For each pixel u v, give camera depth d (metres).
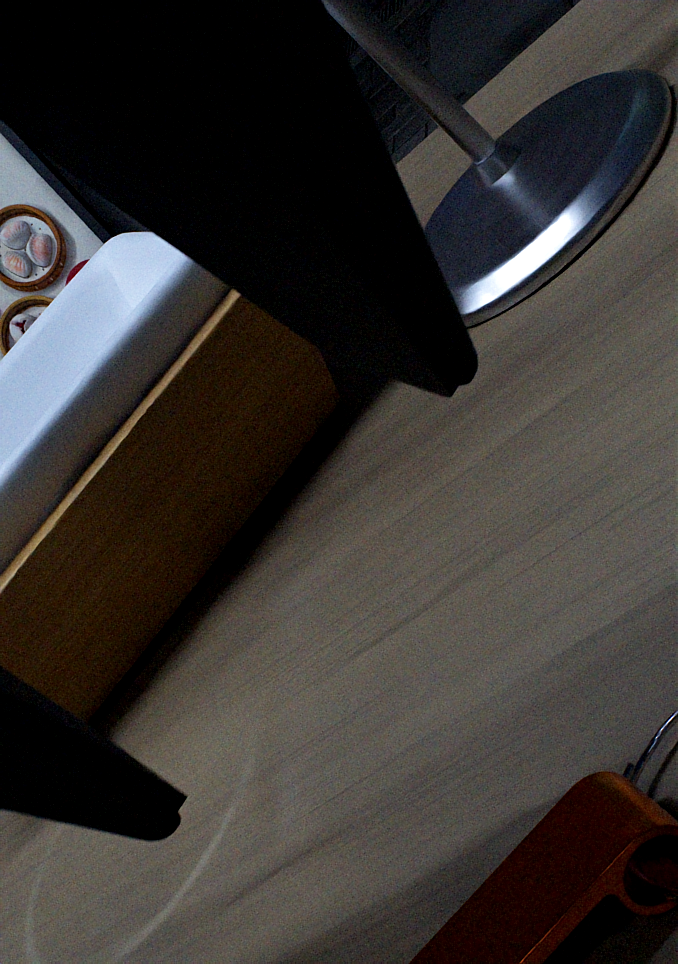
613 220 0.253
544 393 0.230
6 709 0.065
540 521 0.206
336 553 0.250
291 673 0.234
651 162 0.254
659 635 0.169
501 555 0.208
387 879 0.178
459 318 0.080
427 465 0.245
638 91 0.265
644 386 0.208
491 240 0.266
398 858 0.179
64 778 0.069
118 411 0.267
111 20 0.066
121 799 0.072
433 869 0.172
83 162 0.085
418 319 0.077
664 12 0.300
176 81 0.067
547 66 0.335
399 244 0.074
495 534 0.213
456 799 0.178
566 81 0.318
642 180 0.253
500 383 0.245
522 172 0.270
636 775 0.152
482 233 0.270
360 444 0.273
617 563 0.185
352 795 0.196
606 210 0.251
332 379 0.284
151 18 0.063
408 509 0.240
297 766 0.213
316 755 0.211
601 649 0.175
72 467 0.266
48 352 0.336
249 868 0.204
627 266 0.237
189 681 0.262
